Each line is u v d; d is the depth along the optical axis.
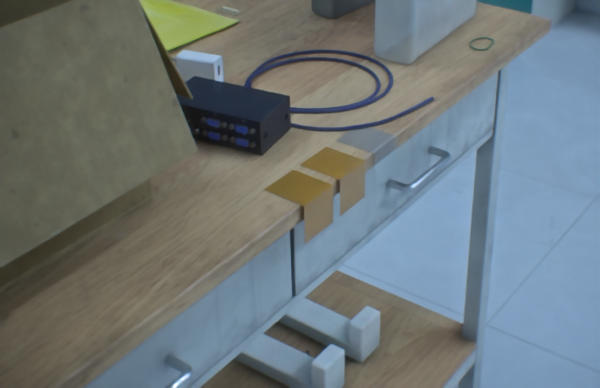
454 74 1.205
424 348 1.594
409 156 1.206
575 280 2.146
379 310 1.681
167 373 0.908
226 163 1.015
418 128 1.109
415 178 1.238
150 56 0.847
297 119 1.101
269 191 0.964
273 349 1.552
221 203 0.946
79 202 0.778
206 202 0.948
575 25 3.451
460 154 1.336
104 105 0.806
